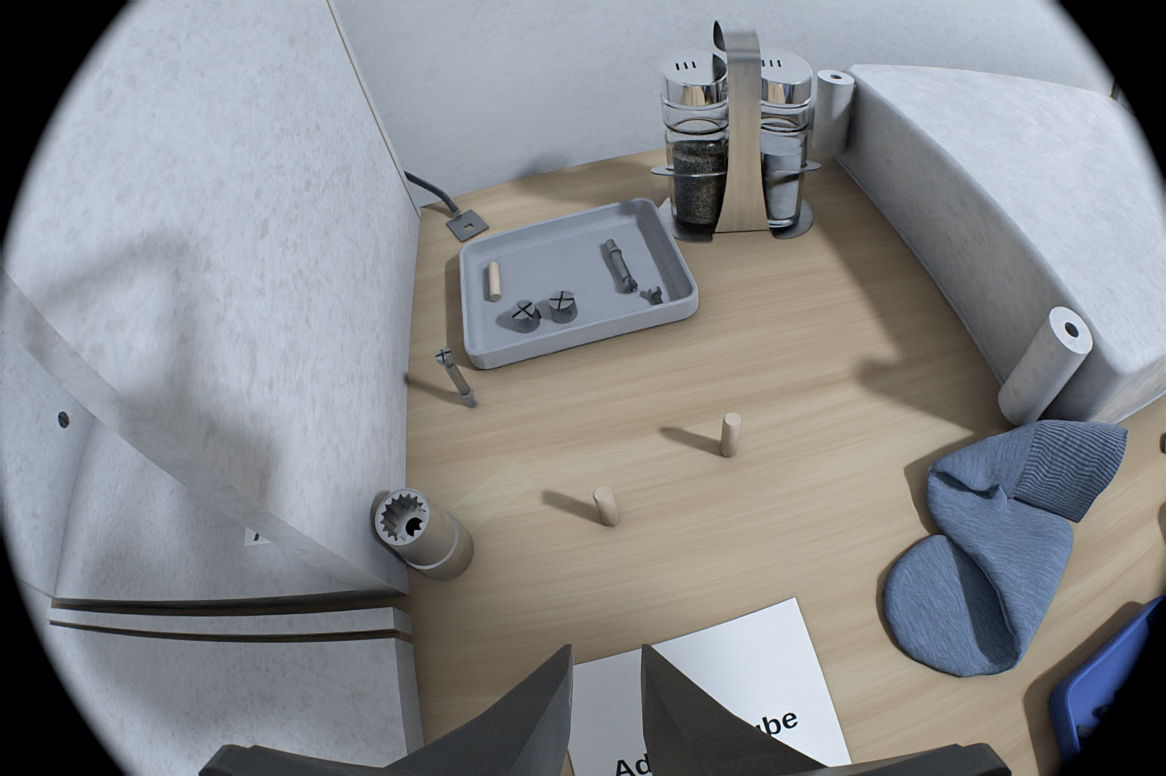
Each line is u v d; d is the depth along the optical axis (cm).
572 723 19.1
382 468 24.4
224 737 17.7
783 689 18.5
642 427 26.6
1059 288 18.0
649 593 22.0
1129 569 16.3
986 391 24.2
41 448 25.5
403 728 18.1
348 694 19.0
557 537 24.1
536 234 34.7
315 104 22.4
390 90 33.9
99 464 29.3
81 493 28.0
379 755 17.4
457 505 25.7
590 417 27.4
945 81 29.7
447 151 39.5
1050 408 20.1
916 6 31.1
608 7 31.6
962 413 23.9
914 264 30.0
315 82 22.4
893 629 18.7
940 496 21.0
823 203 34.2
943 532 20.8
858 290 29.4
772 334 28.6
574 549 23.6
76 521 26.5
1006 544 18.2
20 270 5.9
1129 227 19.3
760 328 28.9
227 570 23.1
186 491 26.4
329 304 22.2
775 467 24.3
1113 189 21.4
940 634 17.8
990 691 16.0
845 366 26.7
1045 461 18.3
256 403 15.3
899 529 21.4
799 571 21.4
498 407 28.6
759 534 22.6
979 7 30.0
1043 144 24.4
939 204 26.1
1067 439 17.7
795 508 23.0
